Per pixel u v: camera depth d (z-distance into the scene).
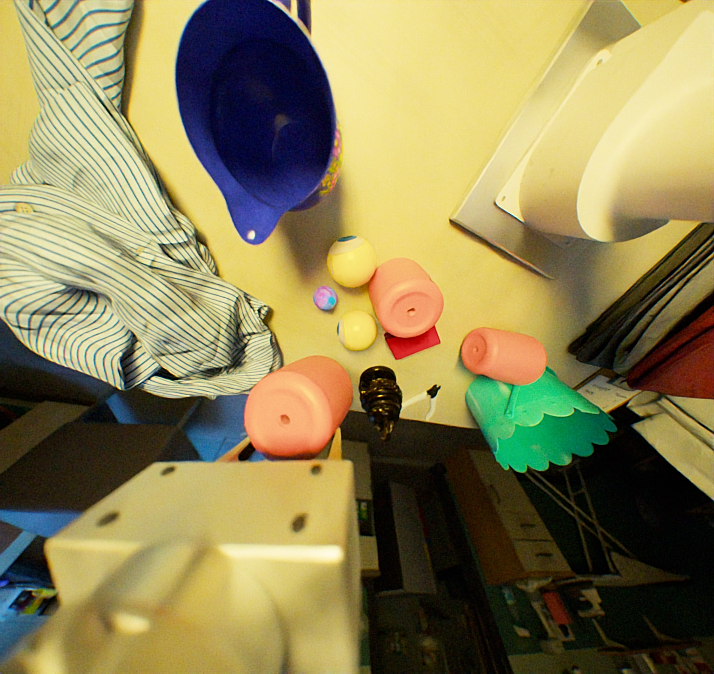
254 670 0.053
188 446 1.347
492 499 1.602
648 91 0.132
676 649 1.319
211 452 2.014
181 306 0.206
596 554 1.854
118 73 0.173
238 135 0.176
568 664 1.274
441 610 2.597
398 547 1.929
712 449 0.454
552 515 2.053
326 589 0.064
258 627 0.059
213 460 1.670
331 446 0.151
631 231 0.181
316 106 0.179
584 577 1.316
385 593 1.807
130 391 1.500
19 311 0.157
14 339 1.222
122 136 0.182
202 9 0.096
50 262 0.147
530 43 0.176
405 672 2.435
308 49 0.108
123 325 0.206
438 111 0.200
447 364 0.392
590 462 2.287
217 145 0.147
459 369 0.400
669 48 0.122
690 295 0.257
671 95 0.131
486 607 1.394
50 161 0.179
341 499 0.082
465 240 0.268
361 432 1.850
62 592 0.073
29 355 1.294
